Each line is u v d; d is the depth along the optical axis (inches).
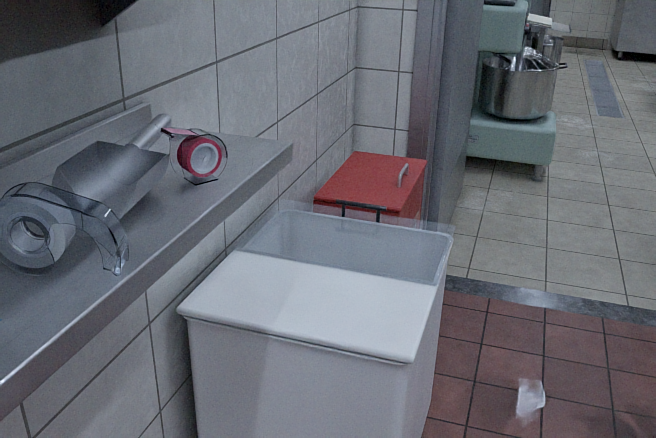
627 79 233.25
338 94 78.92
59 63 31.35
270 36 56.06
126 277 22.55
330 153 79.47
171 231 25.92
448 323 86.09
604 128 173.35
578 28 291.59
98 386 38.80
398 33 81.13
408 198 67.50
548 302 91.47
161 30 39.58
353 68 83.72
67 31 31.53
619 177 138.89
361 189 66.73
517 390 73.81
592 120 180.33
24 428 32.78
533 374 76.54
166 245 24.86
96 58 34.03
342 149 84.56
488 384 74.71
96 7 33.34
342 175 70.27
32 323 19.78
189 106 44.41
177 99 42.73
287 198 66.79
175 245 25.46
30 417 33.13
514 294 93.28
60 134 32.25
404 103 84.58
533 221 116.70
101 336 38.37
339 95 79.40
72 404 36.51
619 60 268.05
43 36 30.00
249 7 51.10
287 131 63.77
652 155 153.47
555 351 80.82
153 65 39.36
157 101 40.43
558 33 295.15
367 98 85.87
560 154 151.96
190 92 44.24
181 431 50.84
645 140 164.50
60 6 30.76
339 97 79.53
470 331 84.49
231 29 48.69
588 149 156.12
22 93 29.30
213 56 46.62
